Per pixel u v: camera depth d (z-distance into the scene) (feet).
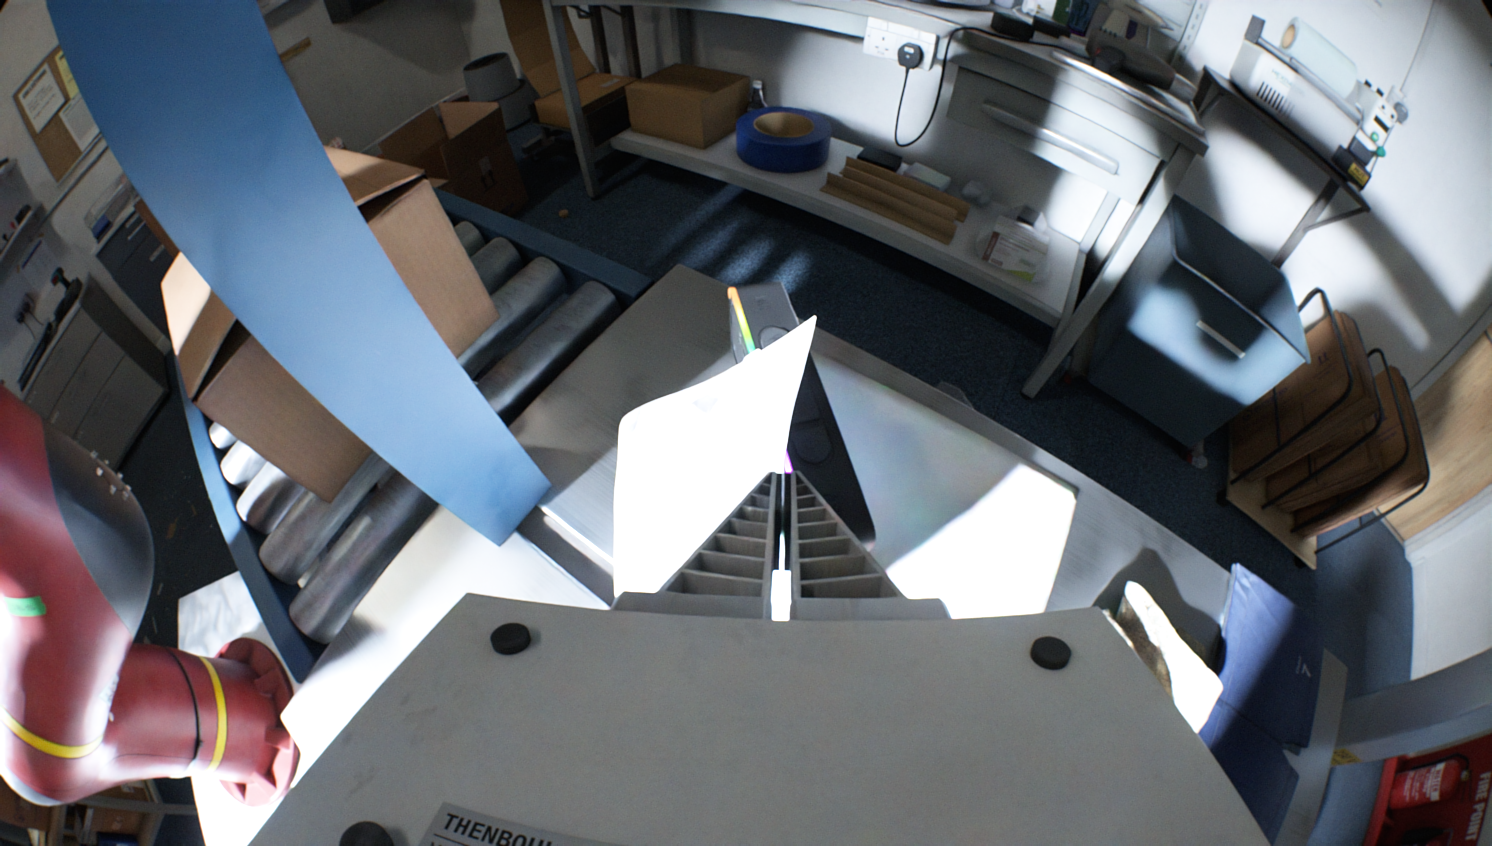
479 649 0.209
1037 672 0.187
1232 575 0.969
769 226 5.641
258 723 1.024
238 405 0.761
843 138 5.771
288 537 1.075
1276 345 2.442
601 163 6.034
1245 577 0.948
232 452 1.202
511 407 1.335
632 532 0.906
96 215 2.523
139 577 0.505
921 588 1.021
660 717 0.178
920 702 0.181
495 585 1.031
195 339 0.701
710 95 4.814
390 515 1.125
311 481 1.029
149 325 4.679
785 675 0.202
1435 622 2.073
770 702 0.186
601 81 5.934
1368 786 1.745
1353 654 2.696
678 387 1.289
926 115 4.877
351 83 6.119
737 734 0.170
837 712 0.179
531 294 1.524
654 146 5.402
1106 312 4.293
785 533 0.484
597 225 5.725
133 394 3.940
